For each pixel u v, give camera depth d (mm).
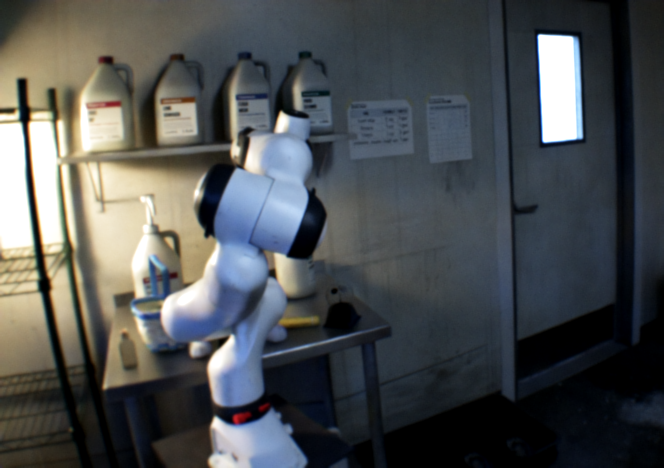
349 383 1991
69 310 1456
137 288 1380
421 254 2150
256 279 769
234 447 917
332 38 1918
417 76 2114
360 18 1974
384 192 2052
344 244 1969
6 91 1348
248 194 756
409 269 2122
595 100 2817
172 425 1627
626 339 2935
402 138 2085
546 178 2640
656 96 2955
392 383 2094
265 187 776
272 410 1009
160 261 1274
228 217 747
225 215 746
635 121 2847
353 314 1418
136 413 1082
